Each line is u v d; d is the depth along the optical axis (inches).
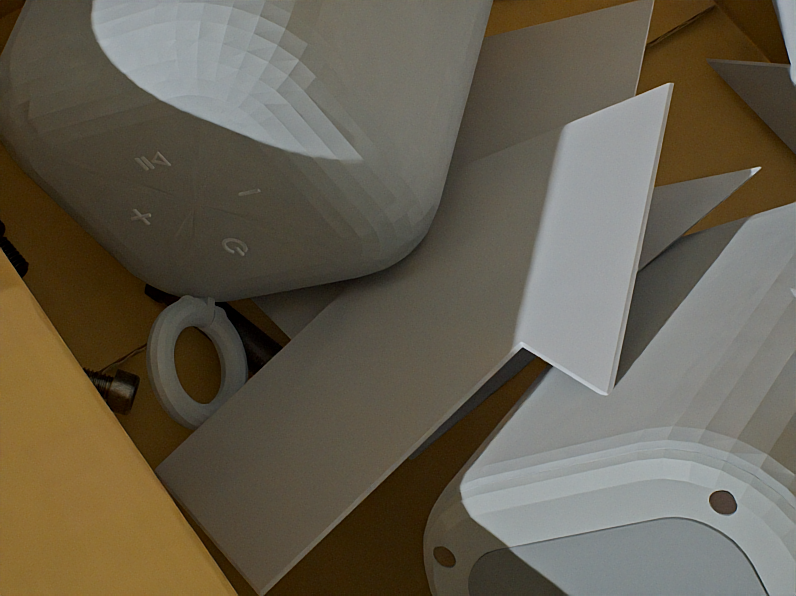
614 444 12.73
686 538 12.50
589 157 16.09
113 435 12.67
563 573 13.22
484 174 16.97
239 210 15.92
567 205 15.74
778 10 18.16
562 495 12.90
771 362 13.01
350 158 15.34
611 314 14.22
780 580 12.32
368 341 16.06
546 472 13.03
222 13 14.62
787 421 12.54
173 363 16.66
